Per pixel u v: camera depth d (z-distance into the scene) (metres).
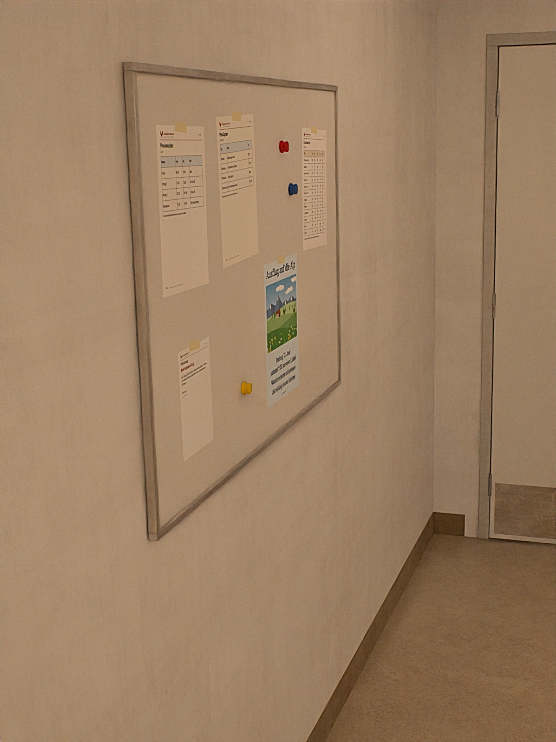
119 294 1.725
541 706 3.223
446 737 3.073
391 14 3.436
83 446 1.635
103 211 1.659
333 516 3.051
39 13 1.456
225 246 2.116
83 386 1.626
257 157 2.268
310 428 2.789
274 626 2.581
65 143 1.540
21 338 1.455
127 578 1.802
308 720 2.908
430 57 4.083
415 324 4.049
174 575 1.991
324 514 2.959
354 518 3.288
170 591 1.977
